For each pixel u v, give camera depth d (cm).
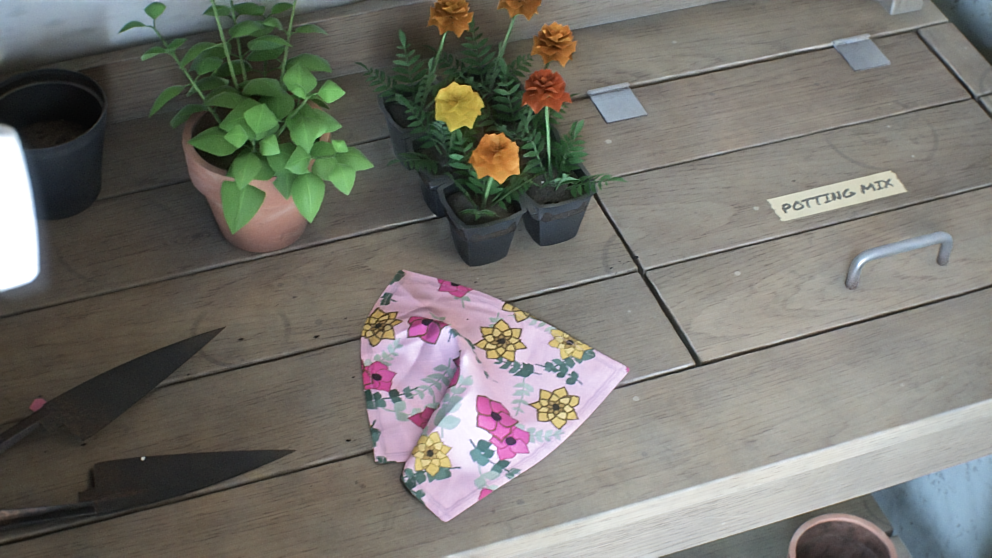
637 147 159.3
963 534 207.9
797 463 133.9
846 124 163.0
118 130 158.4
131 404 132.6
